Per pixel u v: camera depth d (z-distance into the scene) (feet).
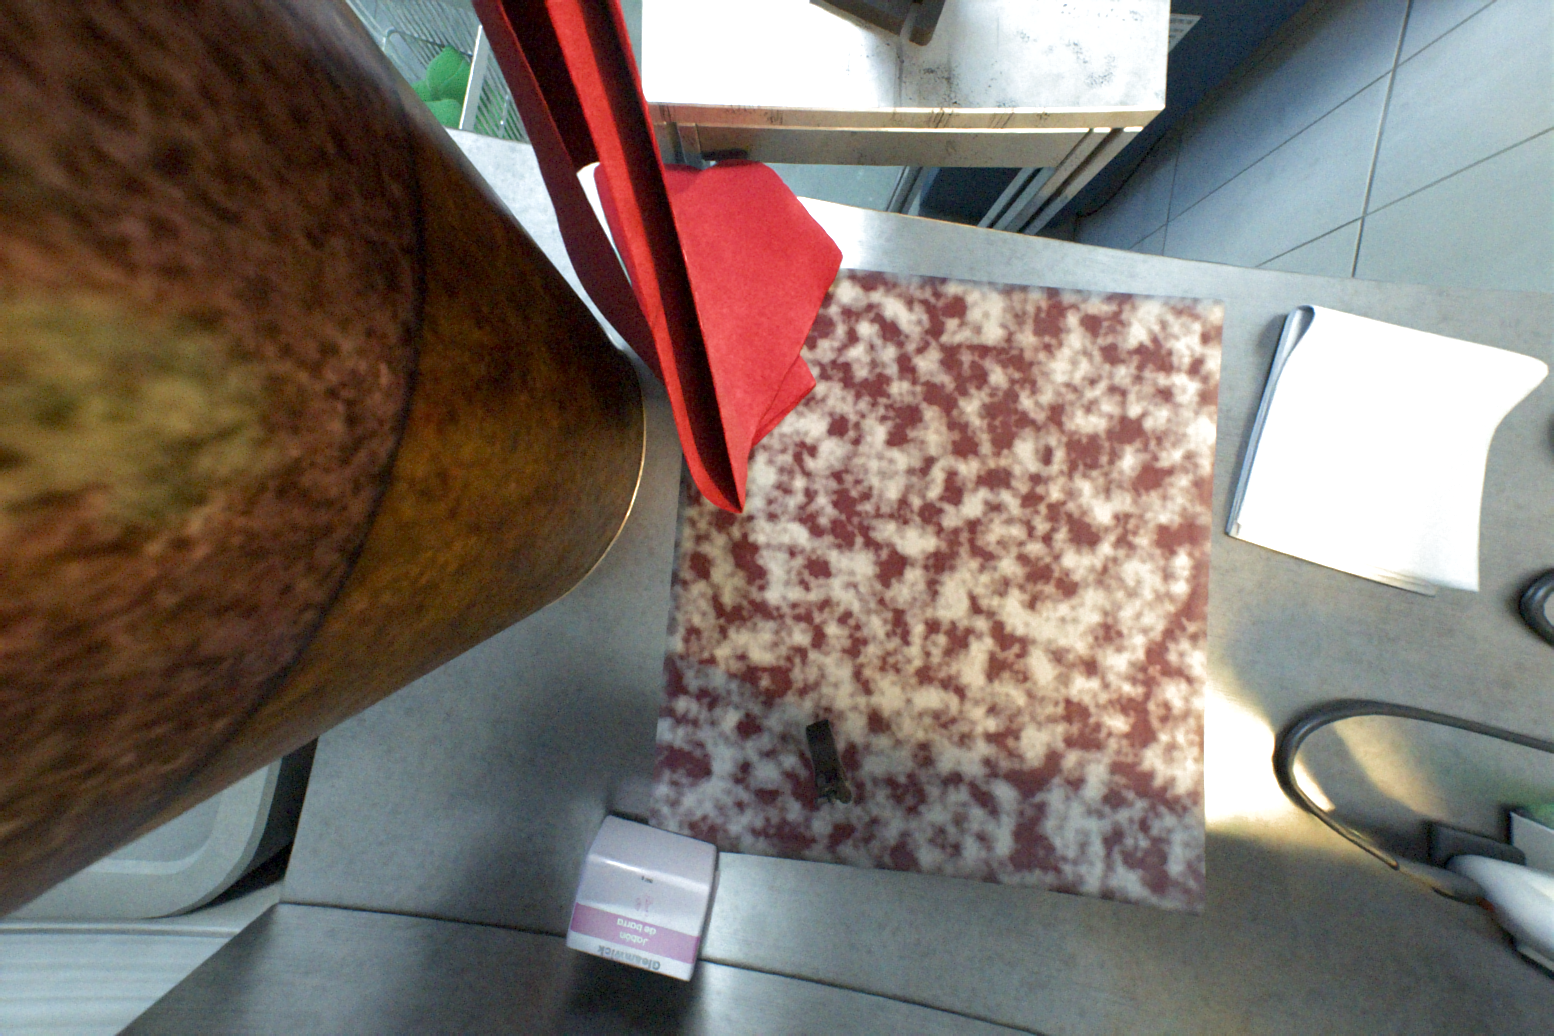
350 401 0.313
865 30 1.017
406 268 0.349
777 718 1.076
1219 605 1.089
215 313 0.238
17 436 0.194
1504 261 1.752
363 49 0.343
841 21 1.017
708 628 1.083
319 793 1.071
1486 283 1.775
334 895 1.064
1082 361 1.108
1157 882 1.063
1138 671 1.081
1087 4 1.019
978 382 1.106
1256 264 2.515
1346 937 1.064
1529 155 1.762
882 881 1.065
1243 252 2.594
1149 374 1.107
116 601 0.236
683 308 0.698
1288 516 1.074
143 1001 0.950
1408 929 1.065
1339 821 1.073
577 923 0.939
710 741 1.073
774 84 1.012
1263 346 1.112
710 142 1.122
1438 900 1.068
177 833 1.146
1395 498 1.076
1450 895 1.048
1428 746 1.079
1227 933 1.063
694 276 1.026
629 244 0.404
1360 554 1.072
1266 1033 1.057
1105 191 3.810
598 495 0.845
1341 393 1.082
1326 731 1.079
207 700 0.308
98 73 0.202
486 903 1.063
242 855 1.068
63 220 0.194
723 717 1.076
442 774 1.073
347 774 1.073
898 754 1.073
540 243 1.119
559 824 1.069
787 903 1.063
